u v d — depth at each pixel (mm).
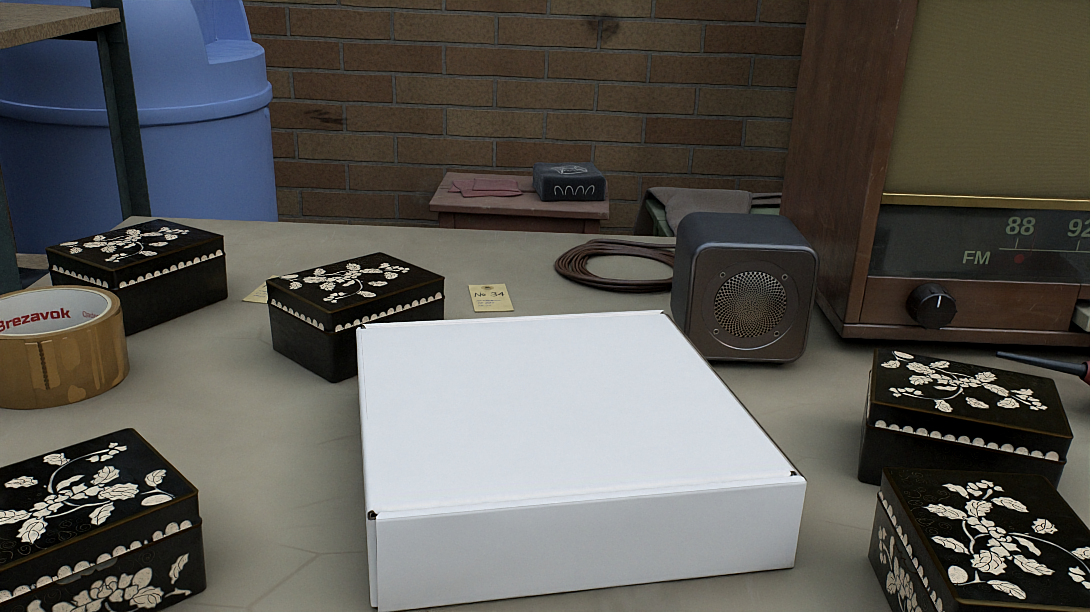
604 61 2383
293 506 505
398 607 429
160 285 708
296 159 2487
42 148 1519
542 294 804
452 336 589
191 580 433
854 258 687
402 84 2409
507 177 2421
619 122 2442
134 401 605
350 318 630
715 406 516
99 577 400
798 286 656
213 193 1618
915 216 690
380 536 413
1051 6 626
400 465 449
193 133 1561
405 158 2483
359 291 650
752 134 2451
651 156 2475
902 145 661
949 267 704
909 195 669
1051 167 667
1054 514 431
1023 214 688
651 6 2331
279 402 611
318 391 627
